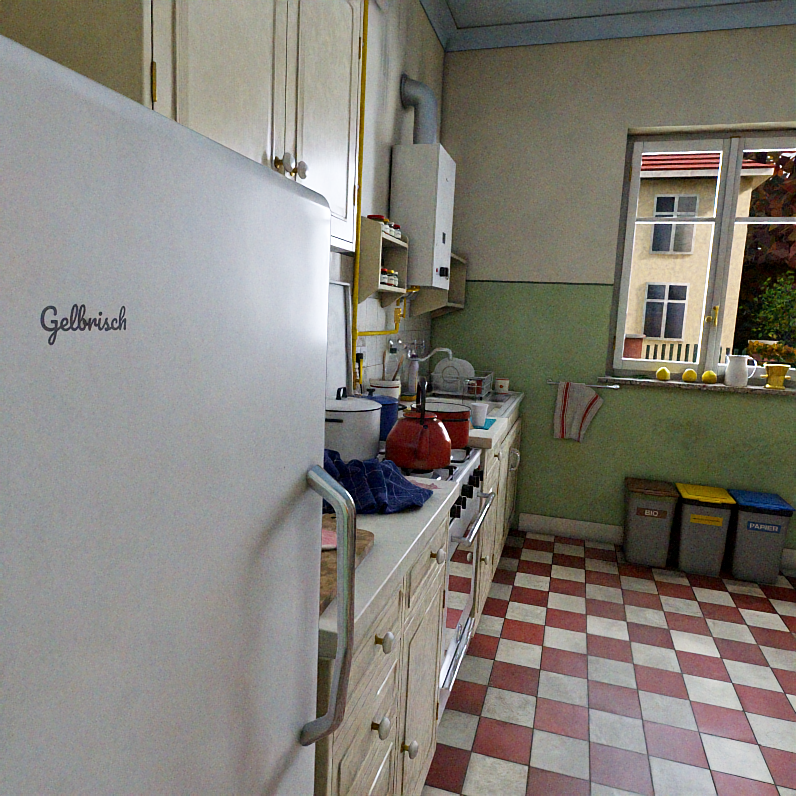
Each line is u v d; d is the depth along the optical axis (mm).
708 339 3356
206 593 501
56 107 323
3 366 306
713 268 3317
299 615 687
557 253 3449
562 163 3384
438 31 3292
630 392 3423
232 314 503
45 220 322
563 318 3481
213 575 509
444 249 2890
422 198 2688
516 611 2662
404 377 3222
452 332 3679
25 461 323
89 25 799
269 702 632
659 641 2465
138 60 784
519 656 2307
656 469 3431
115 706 406
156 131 399
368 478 1380
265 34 1058
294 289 608
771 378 3205
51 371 334
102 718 395
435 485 1513
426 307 3181
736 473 3314
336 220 1431
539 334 3531
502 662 2262
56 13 812
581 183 3368
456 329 3669
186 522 466
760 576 3078
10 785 331
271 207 550
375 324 2690
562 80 3334
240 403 527
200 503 482
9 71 296
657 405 3390
